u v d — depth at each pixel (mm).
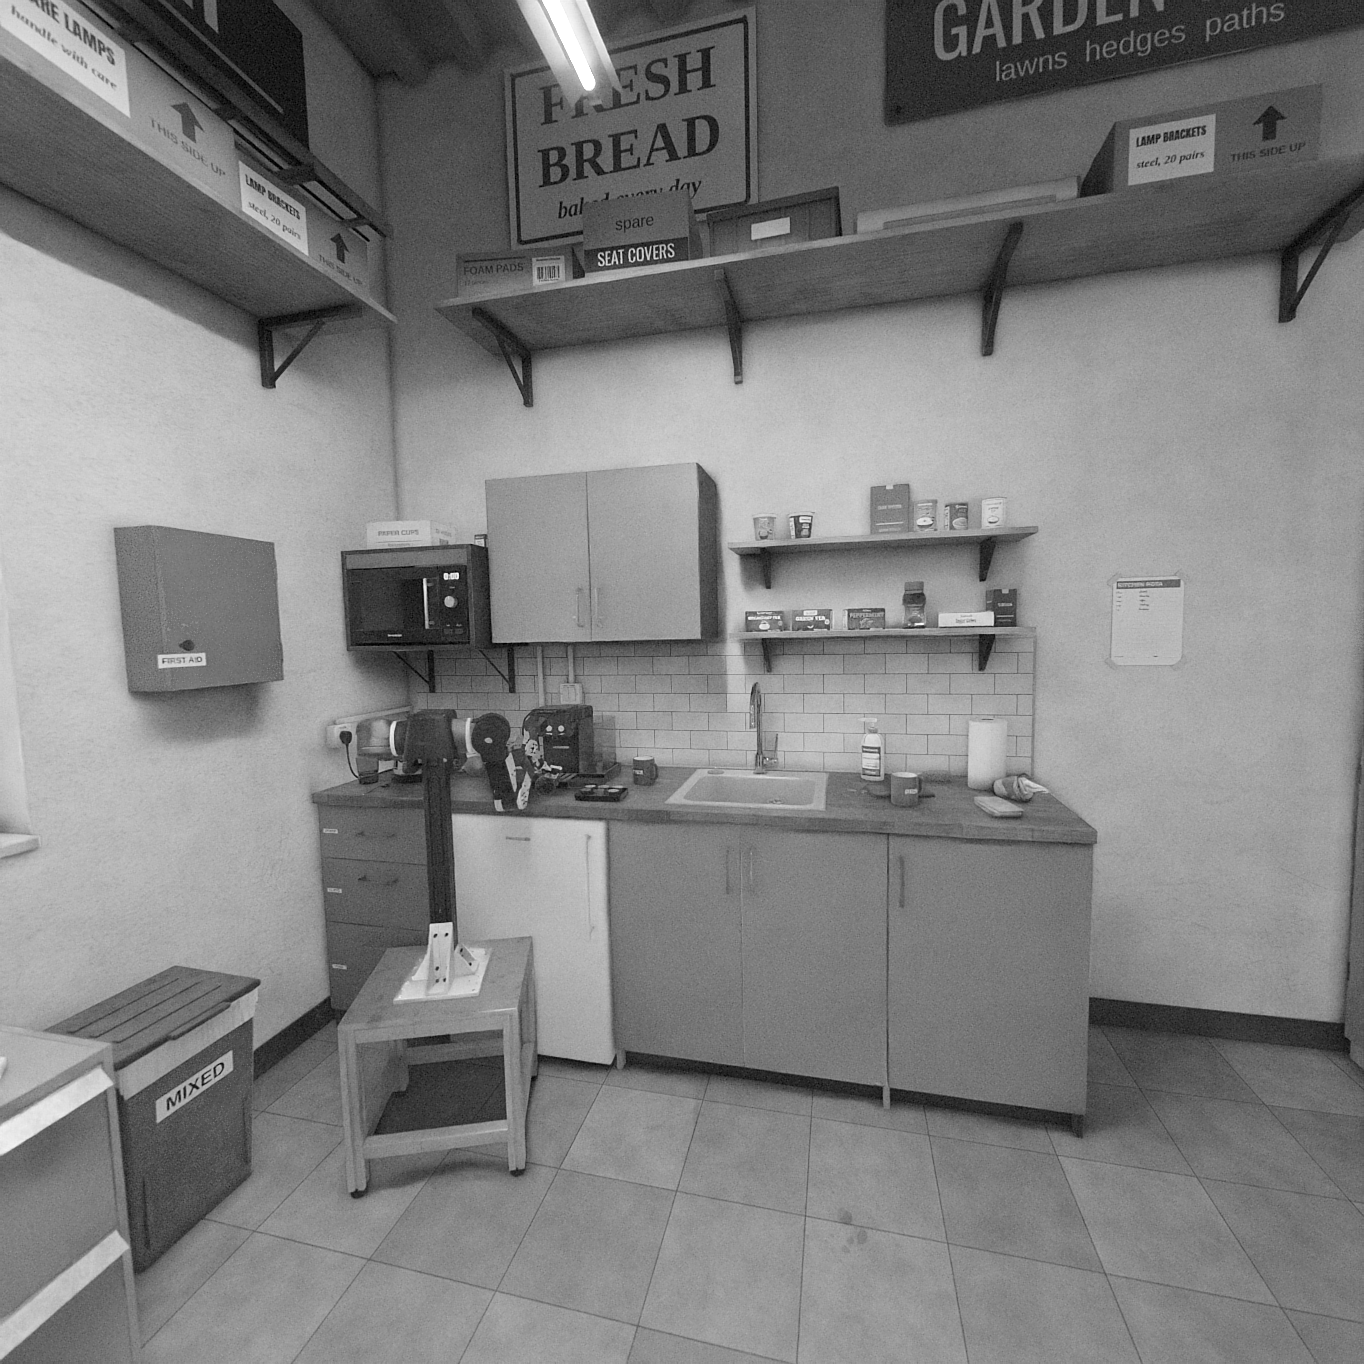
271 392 2185
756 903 1952
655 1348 1300
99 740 1675
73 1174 1117
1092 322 2140
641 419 2525
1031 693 2266
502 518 2339
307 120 2316
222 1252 1523
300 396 2302
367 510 2627
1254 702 2118
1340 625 2047
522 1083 1732
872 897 1868
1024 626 2263
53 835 1576
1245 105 1705
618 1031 2096
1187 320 2077
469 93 2583
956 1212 1586
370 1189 1687
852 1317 1350
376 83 2675
